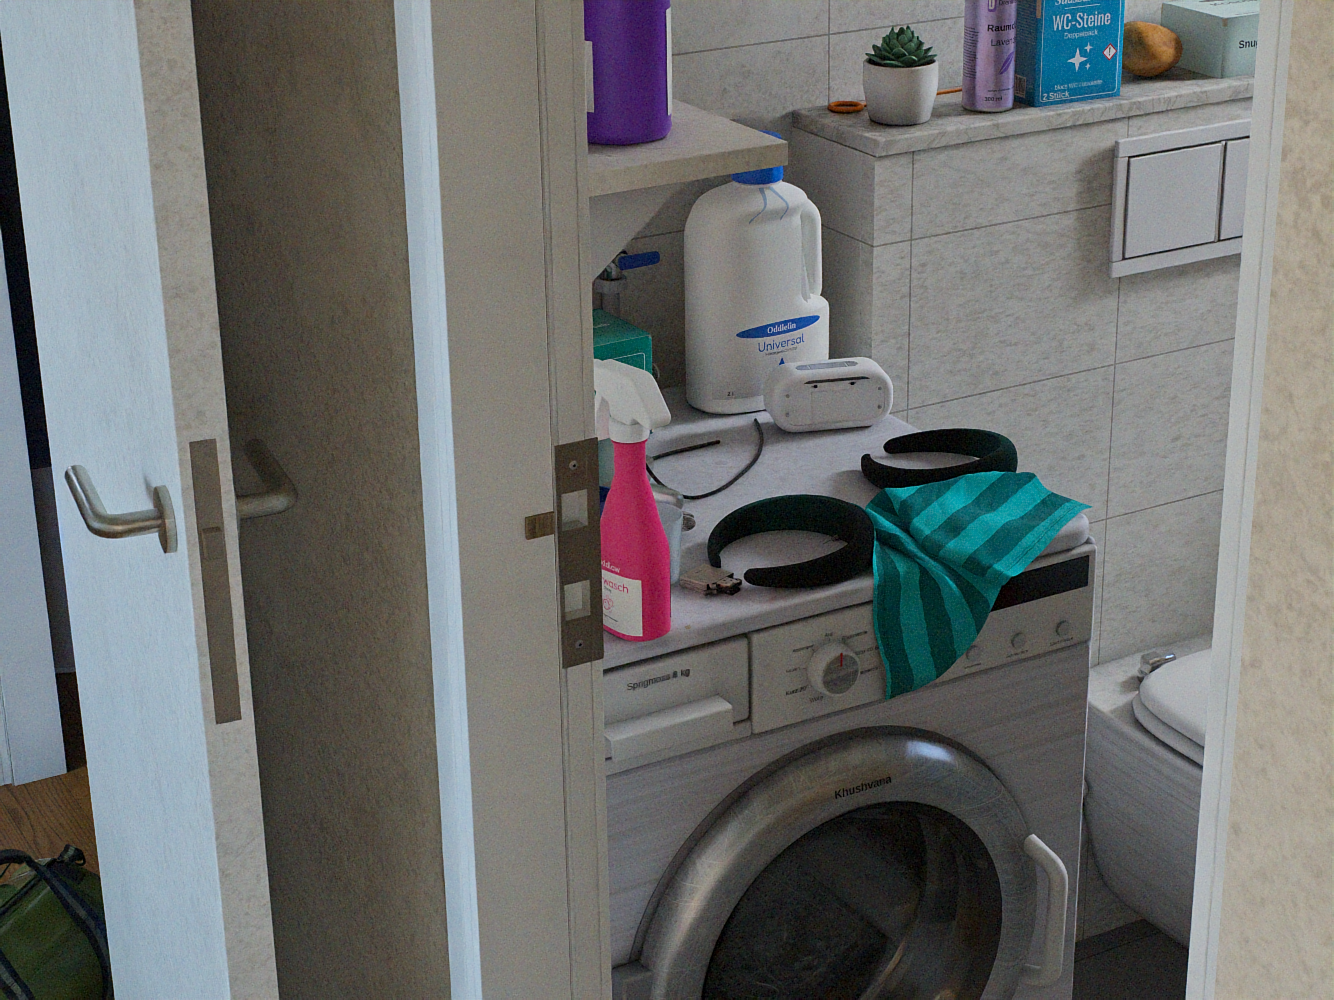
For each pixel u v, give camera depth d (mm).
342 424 1998
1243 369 1005
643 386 2019
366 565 2015
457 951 1972
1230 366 3011
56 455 2551
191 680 1876
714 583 2188
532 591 1844
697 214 2564
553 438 1811
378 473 1947
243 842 1905
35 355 3739
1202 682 2895
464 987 1974
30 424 3770
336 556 2076
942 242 2727
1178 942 3022
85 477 1910
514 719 1874
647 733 2110
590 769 1941
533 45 1698
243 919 1929
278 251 2051
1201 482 3050
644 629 2090
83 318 2162
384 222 1830
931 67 2672
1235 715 1054
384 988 2195
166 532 1826
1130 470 2983
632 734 2103
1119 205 2820
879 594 2222
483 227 1724
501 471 1796
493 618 1834
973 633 2259
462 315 1738
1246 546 1025
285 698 2282
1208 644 3105
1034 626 2334
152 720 2137
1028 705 2371
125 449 2032
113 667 2357
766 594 2187
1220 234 2912
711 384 2608
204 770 1884
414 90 1701
